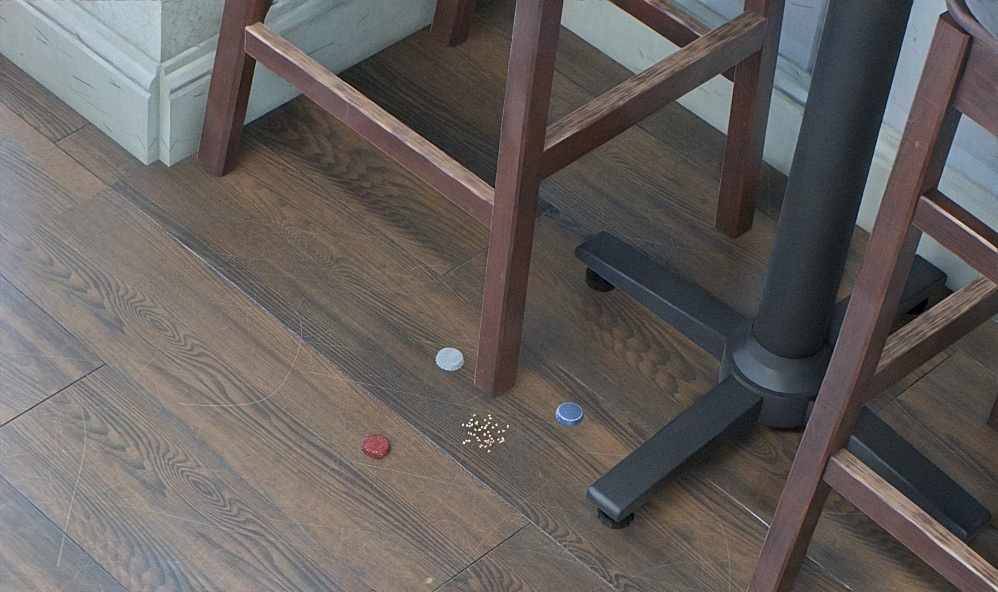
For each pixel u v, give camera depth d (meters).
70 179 2.948
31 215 2.905
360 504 2.648
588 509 2.660
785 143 2.993
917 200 2.153
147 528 2.612
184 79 2.894
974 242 2.127
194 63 2.899
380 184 2.969
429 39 3.149
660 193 2.986
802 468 2.430
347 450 2.696
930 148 2.106
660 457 2.636
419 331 2.816
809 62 2.921
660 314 2.798
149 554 2.590
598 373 2.789
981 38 2.007
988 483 2.716
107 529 2.608
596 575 2.604
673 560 2.622
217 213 2.922
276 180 2.964
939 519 2.622
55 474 2.653
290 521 2.628
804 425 2.756
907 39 2.786
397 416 2.732
